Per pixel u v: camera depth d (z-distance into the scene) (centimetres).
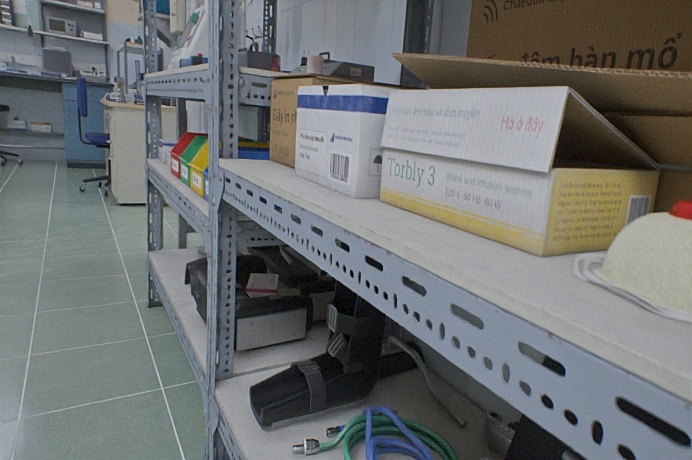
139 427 143.6
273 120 115.8
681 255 36.9
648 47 76.2
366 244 54.6
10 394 154.6
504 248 50.8
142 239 332.5
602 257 49.8
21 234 319.5
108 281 252.9
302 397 106.6
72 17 635.9
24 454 130.2
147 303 228.1
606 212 52.2
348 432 99.4
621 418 29.6
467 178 56.6
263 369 131.6
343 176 77.3
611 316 34.0
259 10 266.6
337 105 78.3
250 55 122.4
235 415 110.4
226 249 118.3
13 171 545.5
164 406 154.1
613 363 29.9
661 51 74.6
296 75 102.2
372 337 113.5
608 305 36.2
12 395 154.2
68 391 158.1
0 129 607.2
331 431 105.0
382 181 72.3
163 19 461.3
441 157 60.5
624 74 45.6
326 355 120.9
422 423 113.5
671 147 52.8
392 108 69.8
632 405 83.3
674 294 36.7
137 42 550.1
